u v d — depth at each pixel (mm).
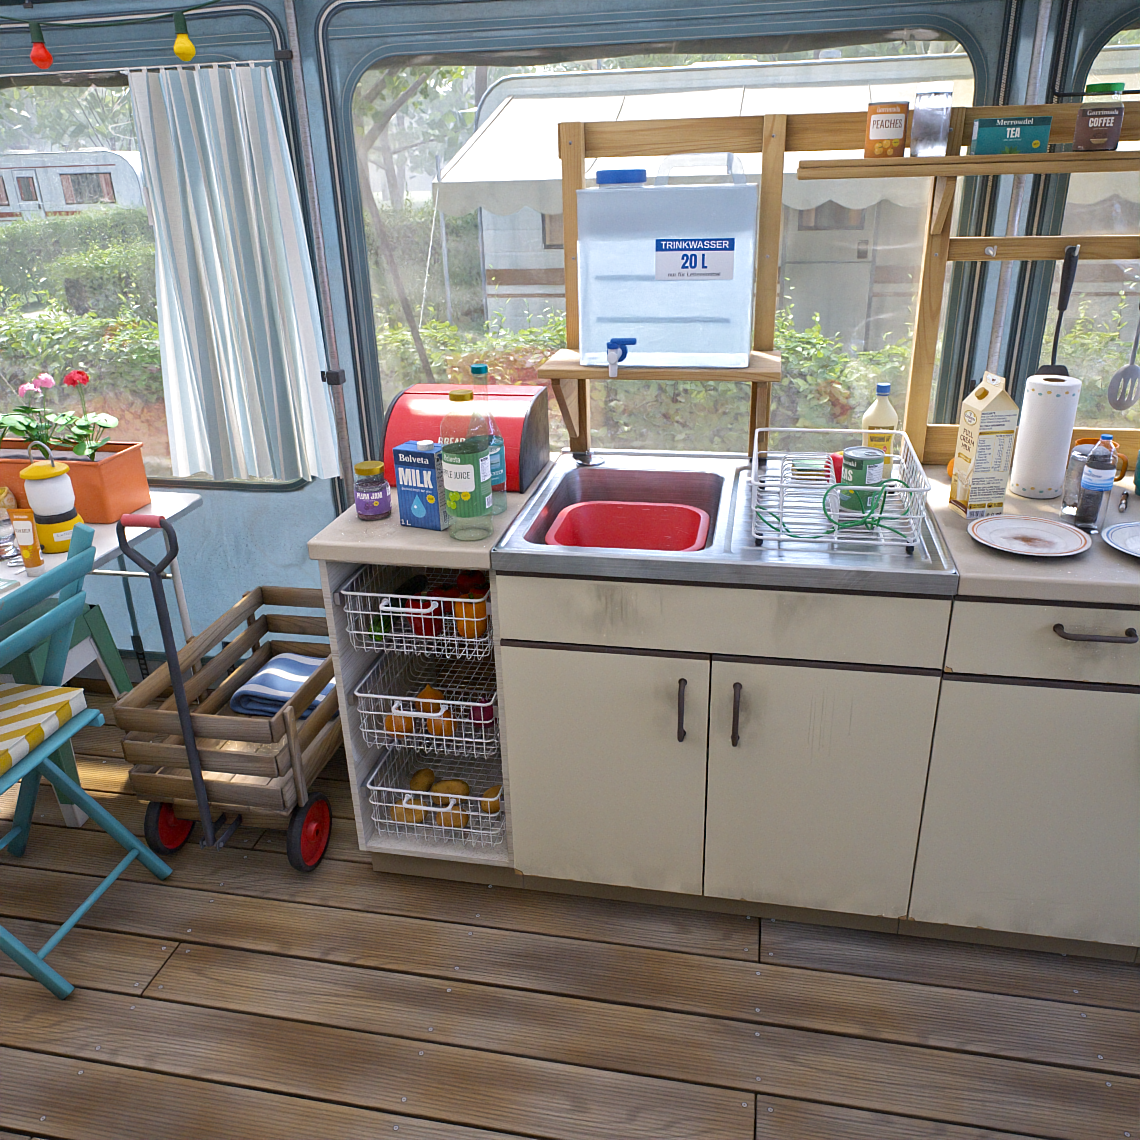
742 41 1954
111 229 18093
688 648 1730
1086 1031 1742
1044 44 1806
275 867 2215
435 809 1978
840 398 4206
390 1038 1770
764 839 1862
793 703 1732
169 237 2270
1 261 15747
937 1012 1789
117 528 1825
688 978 1880
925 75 6096
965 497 1793
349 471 2452
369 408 2418
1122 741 1635
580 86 6517
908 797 1761
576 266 2073
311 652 2661
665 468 2139
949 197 1793
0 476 2296
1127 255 1876
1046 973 1868
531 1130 1594
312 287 2300
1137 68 5847
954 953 1921
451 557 1735
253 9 2092
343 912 2073
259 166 2167
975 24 1849
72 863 2247
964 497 1797
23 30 2216
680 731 1759
